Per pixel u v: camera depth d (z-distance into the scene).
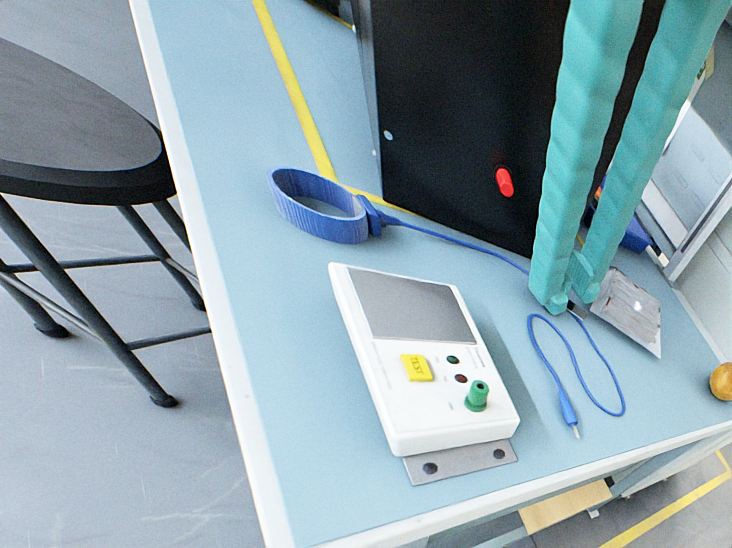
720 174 0.571
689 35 0.181
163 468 0.606
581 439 0.290
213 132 0.219
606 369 0.372
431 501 0.189
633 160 0.245
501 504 0.231
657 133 0.226
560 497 0.896
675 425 0.405
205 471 0.637
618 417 0.340
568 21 0.158
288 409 0.168
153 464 0.601
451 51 0.214
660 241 0.696
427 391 0.189
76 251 0.679
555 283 0.313
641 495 1.381
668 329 0.551
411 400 0.180
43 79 0.403
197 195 0.195
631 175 0.252
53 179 0.370
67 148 0.384
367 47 0.235
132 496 0.568
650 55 0.199
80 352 0.613
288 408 0.169
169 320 0.716
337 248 0.234
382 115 0.233
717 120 0.551
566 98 0.182
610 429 0.322
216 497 0.628
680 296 0.695
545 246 0.274
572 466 0.268
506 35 0.215
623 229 0.307
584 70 0.166
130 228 0.754
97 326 0.504
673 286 0.684
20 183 0.358
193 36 0.248
